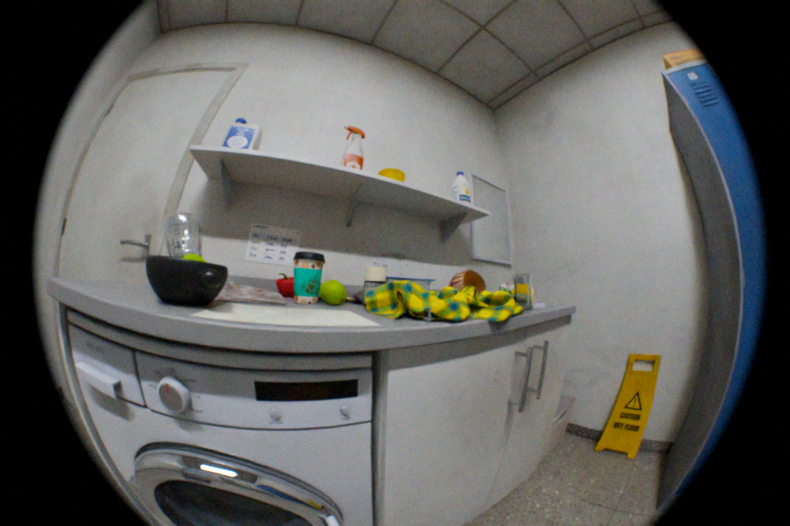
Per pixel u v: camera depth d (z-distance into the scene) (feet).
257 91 2.337
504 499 1.492
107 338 0.306
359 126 3.185
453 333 1.039
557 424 2.259
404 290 1.382
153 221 1.582
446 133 4.174
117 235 1.198
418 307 1.332
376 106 3.390
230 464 0.494
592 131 2.857
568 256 3.573
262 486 0.493
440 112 4.200
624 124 2.132
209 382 0.593
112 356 0.300
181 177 1.781
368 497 0.823
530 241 4.454
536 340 1.580
